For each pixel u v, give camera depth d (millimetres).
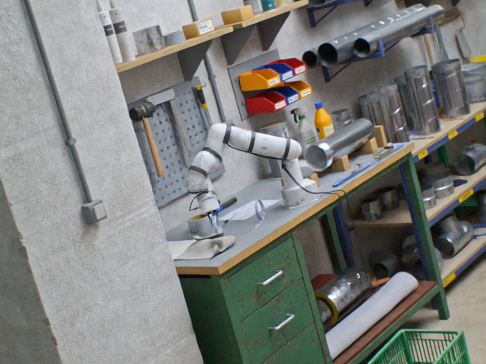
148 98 4012
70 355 3119
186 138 4141
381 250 5321
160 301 3428
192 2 4279
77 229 3170
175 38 3974
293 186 3907
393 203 5030
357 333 4151
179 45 3890
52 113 3121
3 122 2979
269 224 3768
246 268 3571
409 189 4504
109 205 3278
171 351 3454
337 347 4047
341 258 4950
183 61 4225
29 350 3196
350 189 4056
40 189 3069
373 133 4499
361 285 4488
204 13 4366
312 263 4852
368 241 5232
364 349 4106
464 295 4854
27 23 3068
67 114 3166
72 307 3136
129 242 3335
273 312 3672
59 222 3117
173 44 3977
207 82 4354
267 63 4666
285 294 3731
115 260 3284
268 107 4431
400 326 4703
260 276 3628
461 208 5766
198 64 4174
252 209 4068
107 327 3240
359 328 4172
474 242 5180
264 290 3640
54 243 3097
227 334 3584
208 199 3806
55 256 3097
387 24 5038
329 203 3941
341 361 4011
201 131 4307
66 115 3163
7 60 3003
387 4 5512
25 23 3062
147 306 3381
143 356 3353
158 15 4149
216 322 3601
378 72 5401
